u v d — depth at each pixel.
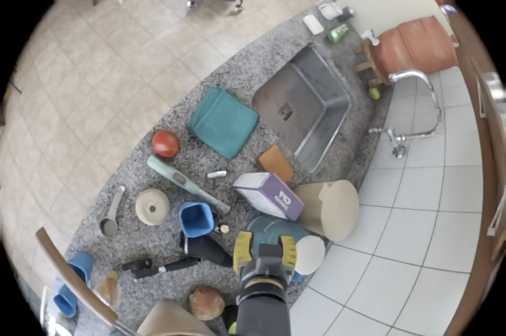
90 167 1.017
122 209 0.404
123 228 0.402
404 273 0.346
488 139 0.278
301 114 0.887
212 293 0.457
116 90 1.091
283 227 0.438
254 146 0.565
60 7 0.596
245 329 0.117
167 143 0.397
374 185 0.614
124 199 0.407
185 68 1.318
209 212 0.407
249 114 0.519
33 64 0.625
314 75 0.857
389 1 0.608
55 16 0.606
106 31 0.992
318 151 0.766
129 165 0.415
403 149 0.584
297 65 0.865
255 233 0.487
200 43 1.365
